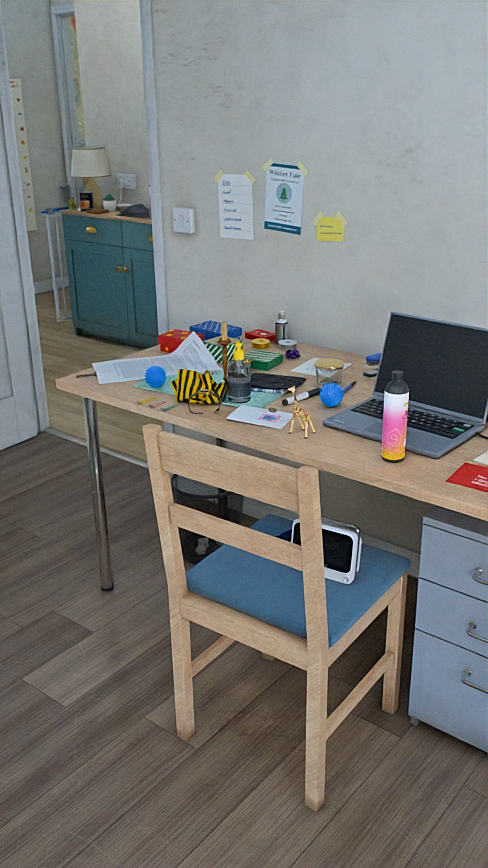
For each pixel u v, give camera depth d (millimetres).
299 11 2434
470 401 2081
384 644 2477
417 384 2174
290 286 2768
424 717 2110
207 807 1932
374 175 2448
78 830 1880
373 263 2543
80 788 1991
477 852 1806
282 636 1822
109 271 5173
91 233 5155
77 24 5151
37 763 2068
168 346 2702
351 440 2027
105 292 5258
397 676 2164
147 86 2867
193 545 3019
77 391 2434
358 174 2480
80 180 6712
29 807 1942
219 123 2741
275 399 2297
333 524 2962
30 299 3827
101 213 5079
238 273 2892
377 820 1889
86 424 2537
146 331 5133
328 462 1919
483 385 2059
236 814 1912
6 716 2224
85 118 5363
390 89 2334
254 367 2542
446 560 1915
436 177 2331
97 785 1998
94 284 5300
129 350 5253
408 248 2453
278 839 1847
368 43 2332
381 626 2559
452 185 2309
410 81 2291
